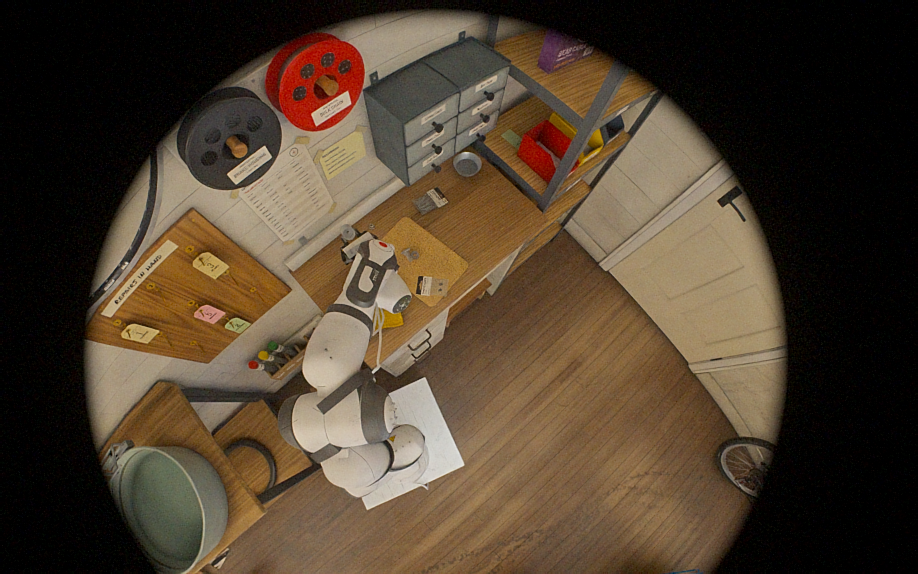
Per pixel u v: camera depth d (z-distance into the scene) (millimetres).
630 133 1143
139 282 642
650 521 1839
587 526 1833
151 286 679
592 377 1959
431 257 1094
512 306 2012
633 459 1892
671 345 1998
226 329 1055
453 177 1143
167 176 522
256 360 1436
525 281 2036
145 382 944
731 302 1409
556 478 1871
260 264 933
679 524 1835
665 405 1942
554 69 751
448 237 1109
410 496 1843
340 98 572
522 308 2011
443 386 1935
